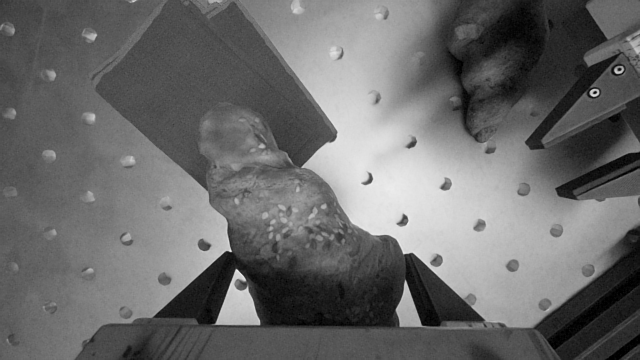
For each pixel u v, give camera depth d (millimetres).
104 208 237
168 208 243
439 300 89
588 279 242
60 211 237
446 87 228
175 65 218
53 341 247
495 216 237
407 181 235
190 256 240
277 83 223
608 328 207
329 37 225
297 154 223
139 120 217
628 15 86
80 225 238
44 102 229
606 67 84
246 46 222
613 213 237
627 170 85
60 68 227
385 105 229
